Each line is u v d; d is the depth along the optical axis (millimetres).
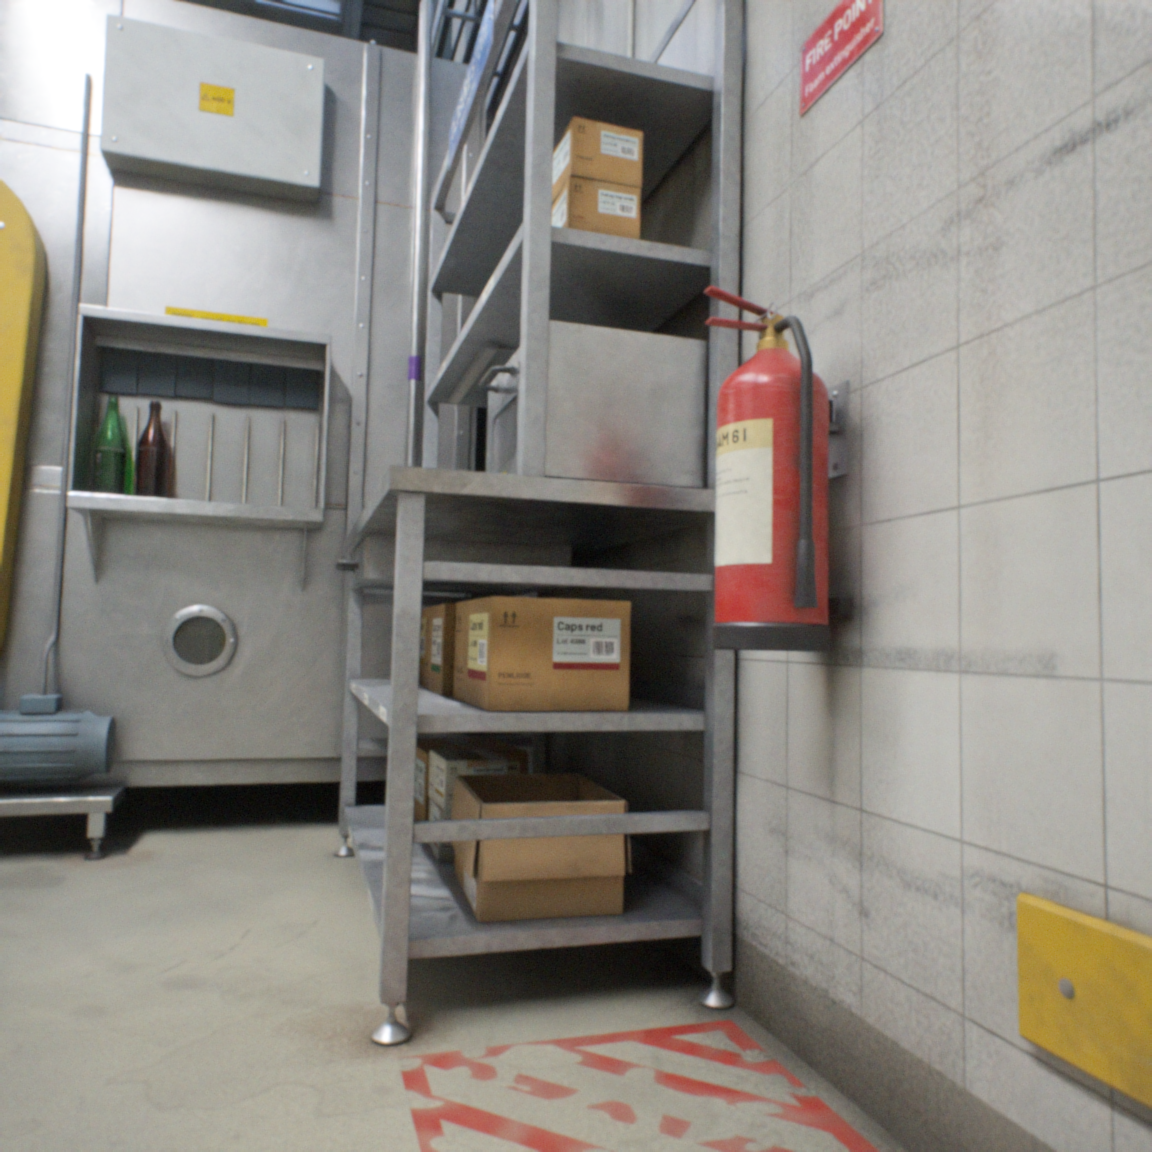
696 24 1957
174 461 2799
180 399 2815
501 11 1914
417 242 3007
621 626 1659
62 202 2755
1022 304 1034
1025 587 1011
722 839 1603
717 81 1718
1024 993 963
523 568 1533
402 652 1456
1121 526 898
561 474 1608
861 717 1286
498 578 1519
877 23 1321
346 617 2908
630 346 1663
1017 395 1035
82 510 2588
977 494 1088
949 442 1138
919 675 1173
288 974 1693
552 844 1602
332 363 2964
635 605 2148
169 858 2535
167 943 1848
